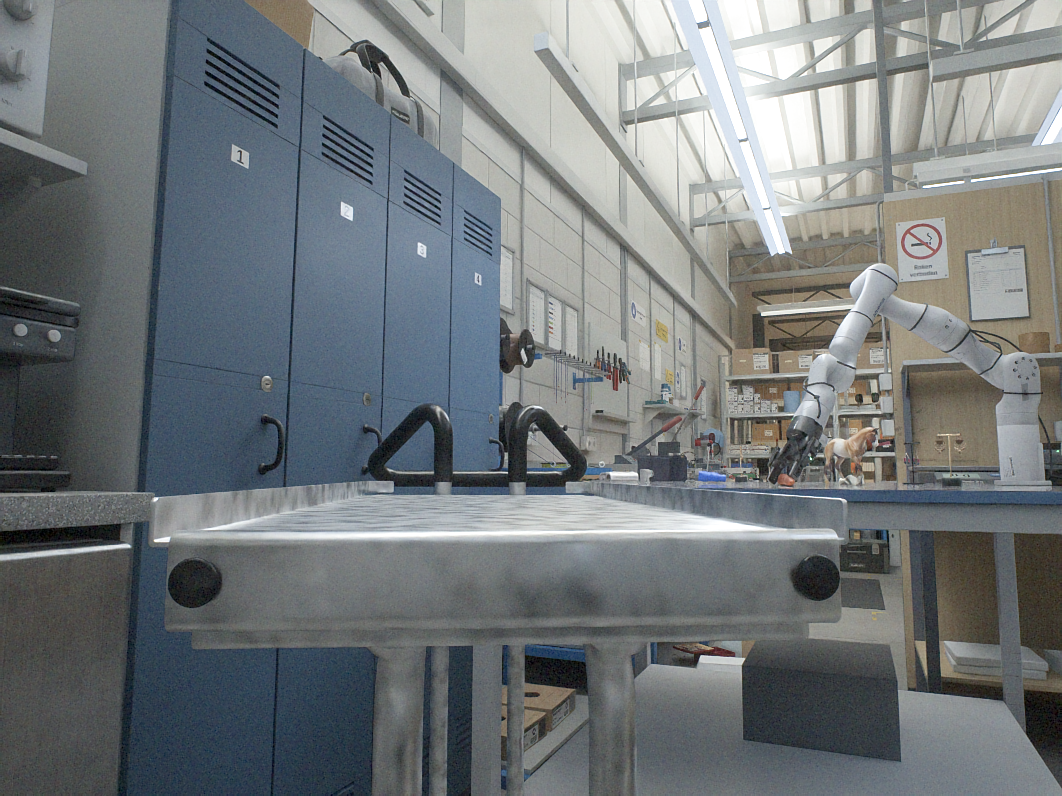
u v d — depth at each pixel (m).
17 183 1.145
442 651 1.068
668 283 6.402
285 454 1.381
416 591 0.317
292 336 1.406
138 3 1.231
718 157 7.279
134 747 1.063
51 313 1.016
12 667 0.831
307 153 1.466
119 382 1.144
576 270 4.414
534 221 3.852
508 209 3.561
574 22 4.580
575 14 4.604
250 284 1.312
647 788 1.633
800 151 7.128
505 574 0.322
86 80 1.265
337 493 0.818
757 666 1.941
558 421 4.041
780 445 10.258
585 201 4.477
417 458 1.787
